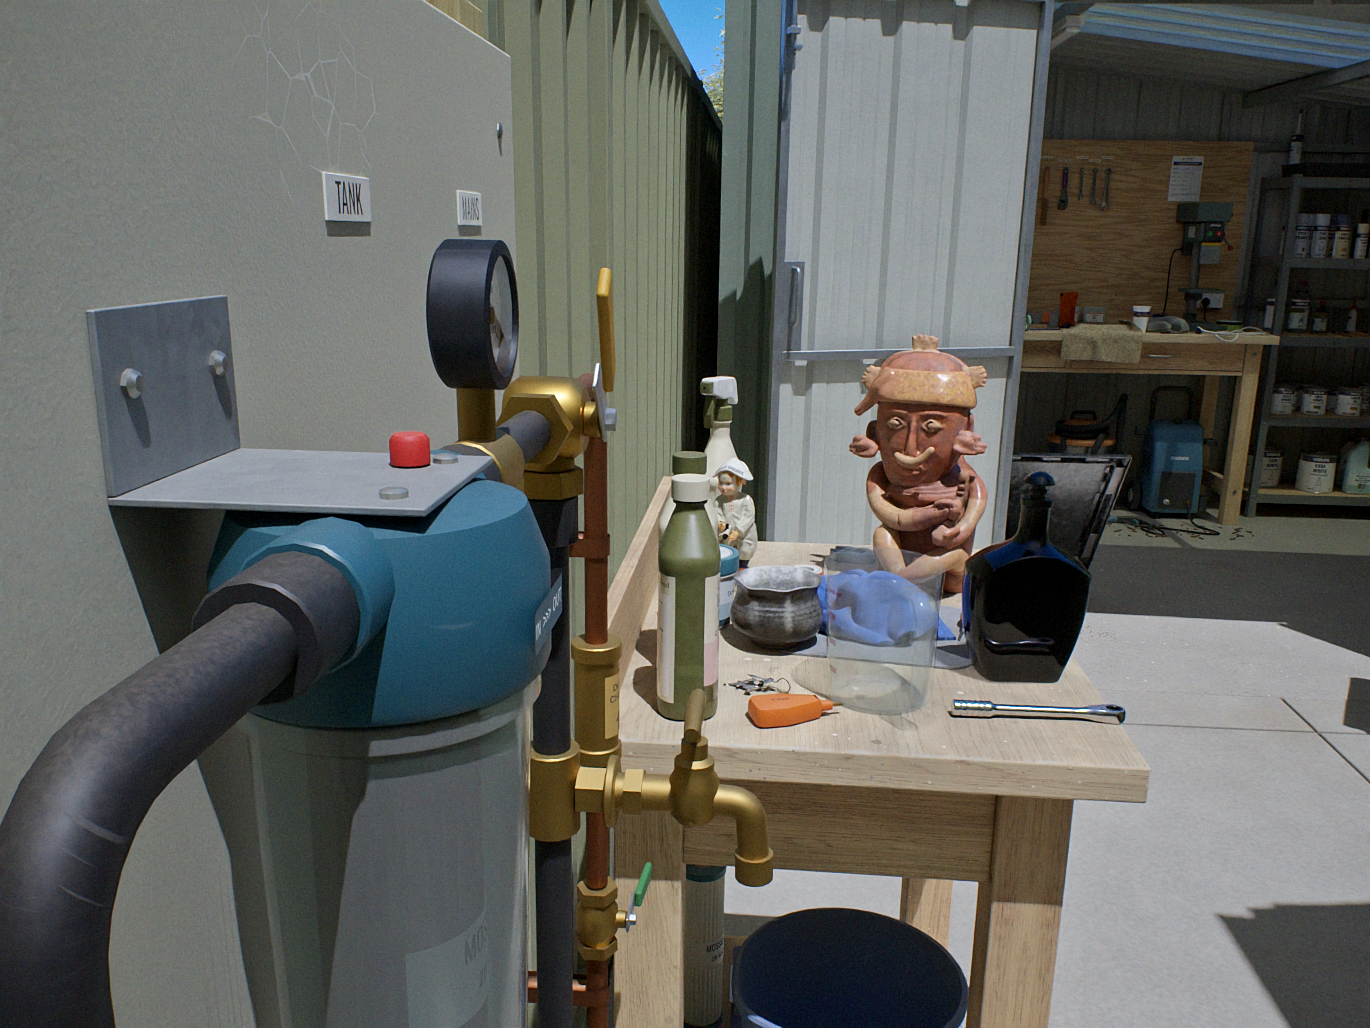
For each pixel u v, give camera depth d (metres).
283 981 0.525
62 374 0.347
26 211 0.327
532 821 0.760
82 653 0.362
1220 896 2.364
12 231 0.321
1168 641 3.843
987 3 2.960
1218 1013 2.004
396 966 0.425
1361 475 5.510
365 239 0.596
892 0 2.909
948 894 1.771
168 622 0.413
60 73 0.340
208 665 0.274
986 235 3.121
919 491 1.490
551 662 0.734
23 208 0.326
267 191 0.481
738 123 3.173
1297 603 4.259
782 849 1.160
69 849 0.221
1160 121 5.541
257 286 0.475
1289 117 5.485
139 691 0.253
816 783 1.068
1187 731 3.156
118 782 0.232
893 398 1.470
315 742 0.414
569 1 1.579
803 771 1.066
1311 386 5.528
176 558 0.417
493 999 0.950
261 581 0.311
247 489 0.387
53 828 0.221
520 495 0.423
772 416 3.062
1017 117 3.059
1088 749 1.069
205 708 0.264
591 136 1.748
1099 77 5.525
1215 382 5.689
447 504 0.390
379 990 0.427
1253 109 5.491
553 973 0.792
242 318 0.462
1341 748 3.058
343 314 0.569
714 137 4.708
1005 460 3.281
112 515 0.376
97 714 0.242
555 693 0.740
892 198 3.025
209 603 0.313
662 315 2.827
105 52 0.362
